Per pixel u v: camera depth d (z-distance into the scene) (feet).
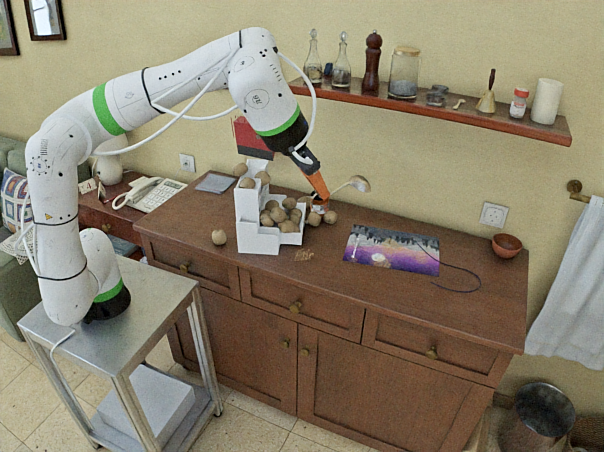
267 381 5.389
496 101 3.895
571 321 4.524
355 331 4.137
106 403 5.005
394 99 3.785
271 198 4.940
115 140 5.889
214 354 5.626
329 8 4.153
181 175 6.367
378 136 4.670
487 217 4.526
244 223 4.191
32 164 2.441
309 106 4.851
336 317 4.190
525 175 4.140
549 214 4.218
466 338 3.511
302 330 4.485
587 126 3.609
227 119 5.455
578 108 3.571
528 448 4.807
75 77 6.329
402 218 4.970
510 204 4.371
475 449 4.411
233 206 5.154
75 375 6.257
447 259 4.332
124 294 4.077
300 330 4.500
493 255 4.389
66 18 5.769
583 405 5.223
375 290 3.943
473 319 3.622
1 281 5.482
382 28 4.035
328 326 4.272
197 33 4.973
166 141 6.144
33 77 6.827
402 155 4.659
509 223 4.483
